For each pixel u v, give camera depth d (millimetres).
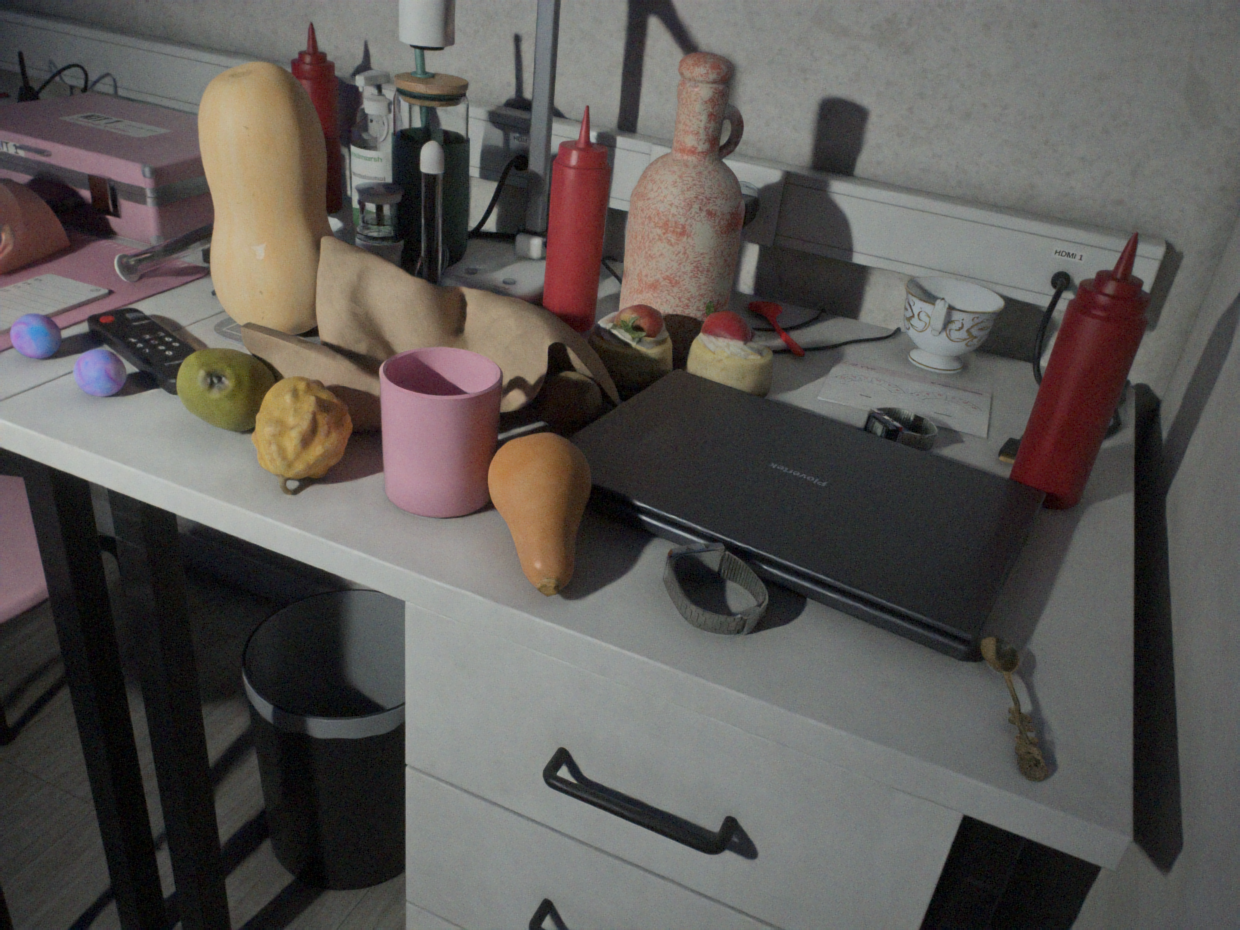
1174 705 639
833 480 746
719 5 1067
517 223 1273
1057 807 522
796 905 709
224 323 925
